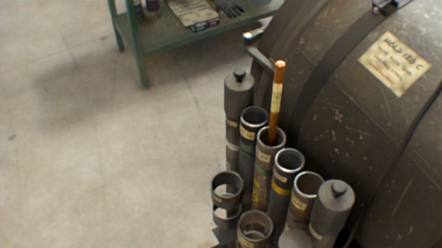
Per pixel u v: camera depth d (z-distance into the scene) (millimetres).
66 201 1895
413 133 656
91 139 2129
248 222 999
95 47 2603
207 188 1957
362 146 723
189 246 1771
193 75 2441
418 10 722
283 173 803
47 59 2530
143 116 2234
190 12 2363
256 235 1053
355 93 732
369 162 715
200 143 2124
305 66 808
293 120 857
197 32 2308
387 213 700
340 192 678
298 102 831
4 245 1742
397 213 681
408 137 651
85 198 1908
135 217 1853
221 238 1189
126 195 1924
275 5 2494
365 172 725
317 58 791
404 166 662
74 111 2251
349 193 706
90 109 2262
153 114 2244
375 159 704
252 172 984
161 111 2258
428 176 633
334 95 761
